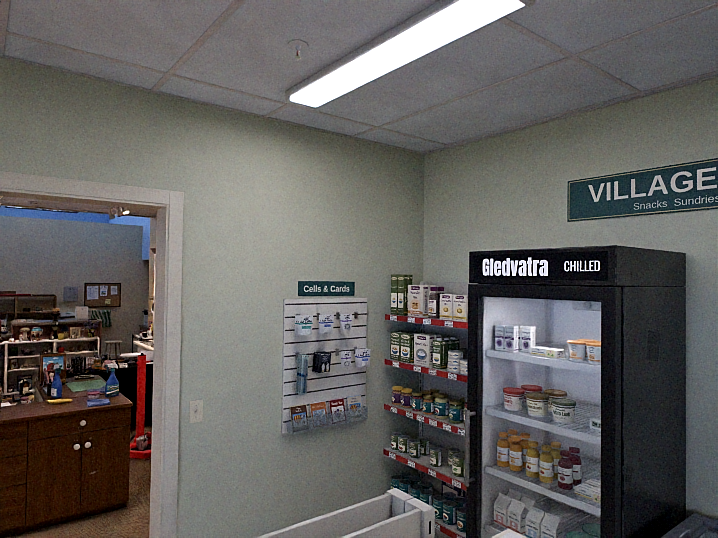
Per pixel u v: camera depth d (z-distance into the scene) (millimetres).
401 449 3166
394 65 1969
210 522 2594
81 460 3698
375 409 3281
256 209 2770
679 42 1863
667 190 2301
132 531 3566
